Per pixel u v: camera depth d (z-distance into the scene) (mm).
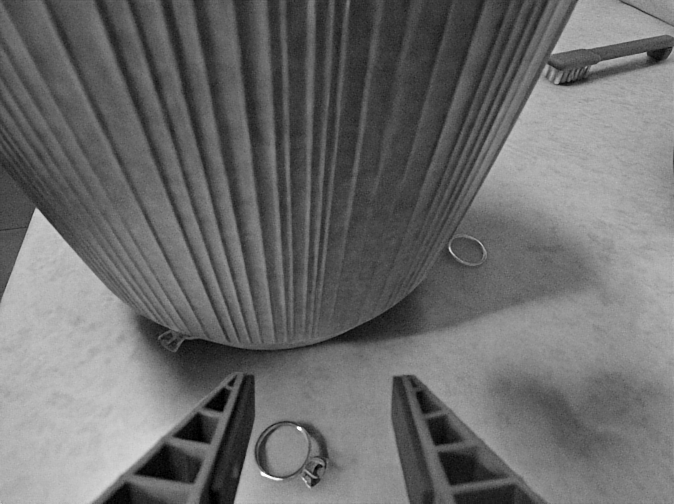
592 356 181
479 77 82
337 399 164
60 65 66
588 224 240
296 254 104
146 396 161
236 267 106
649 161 286
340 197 91
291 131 75
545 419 162
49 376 165
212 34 61
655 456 154
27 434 150
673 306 202
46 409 157
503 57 83
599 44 431
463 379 172
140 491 65
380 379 170
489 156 115
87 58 65
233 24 60
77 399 160
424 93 77
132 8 58
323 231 99
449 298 200
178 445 73
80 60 65
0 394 160
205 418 82
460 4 68
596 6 517
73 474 142
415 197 102
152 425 154
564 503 142
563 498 143
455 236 223
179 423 79
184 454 74
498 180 265
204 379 167
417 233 118
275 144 76
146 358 172
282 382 167
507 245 226
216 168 80
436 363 176
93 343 176
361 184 90
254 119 72
